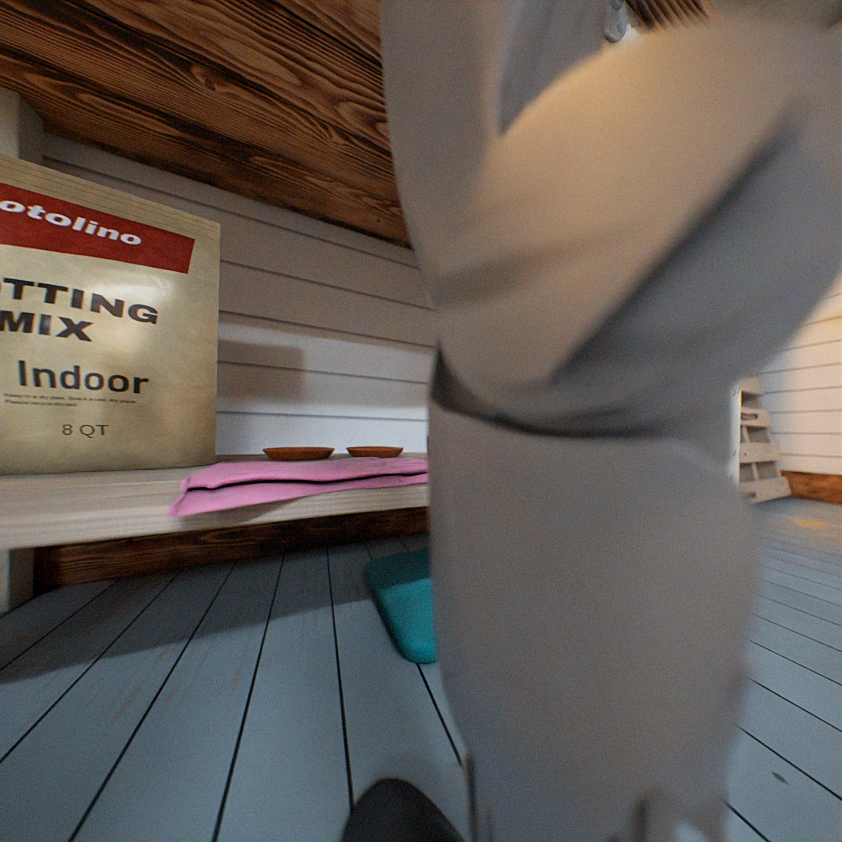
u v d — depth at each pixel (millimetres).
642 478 58
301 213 606
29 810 193
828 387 1223
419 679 302
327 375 644
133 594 443
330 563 560
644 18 313
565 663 68
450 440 97
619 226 52
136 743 235
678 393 66
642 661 58
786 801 207
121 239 309
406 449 730
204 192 543
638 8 306
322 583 486
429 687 293
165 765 220
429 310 754
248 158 485
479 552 87
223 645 343
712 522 51
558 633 70
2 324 251
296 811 196
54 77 378
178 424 324
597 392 62
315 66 360
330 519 637
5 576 395
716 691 51
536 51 92
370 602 435
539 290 63
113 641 346
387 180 522
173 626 374
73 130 445
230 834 184
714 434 86
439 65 99
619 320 59
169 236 338
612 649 61
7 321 252
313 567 542
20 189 282
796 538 758
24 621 377
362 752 232
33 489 204
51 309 263
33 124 416
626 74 52
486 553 85
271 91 388
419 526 733
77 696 275
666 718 55
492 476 84
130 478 254
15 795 201
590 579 65
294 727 251
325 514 208
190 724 251
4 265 255
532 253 64
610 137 53
